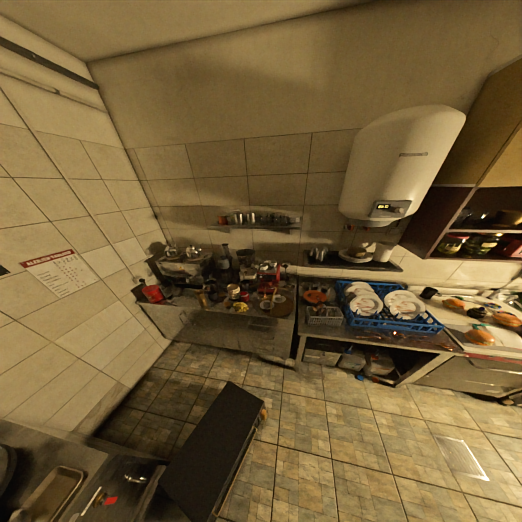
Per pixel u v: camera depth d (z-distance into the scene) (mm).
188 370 1562
